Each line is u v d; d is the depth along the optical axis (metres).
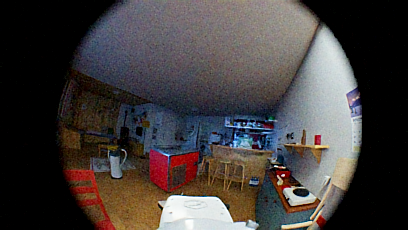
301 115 0.902
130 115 4.595
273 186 0.785
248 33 0.610
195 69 1.466
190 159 2.139
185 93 2.578
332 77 0.206
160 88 2.309
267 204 0.714
